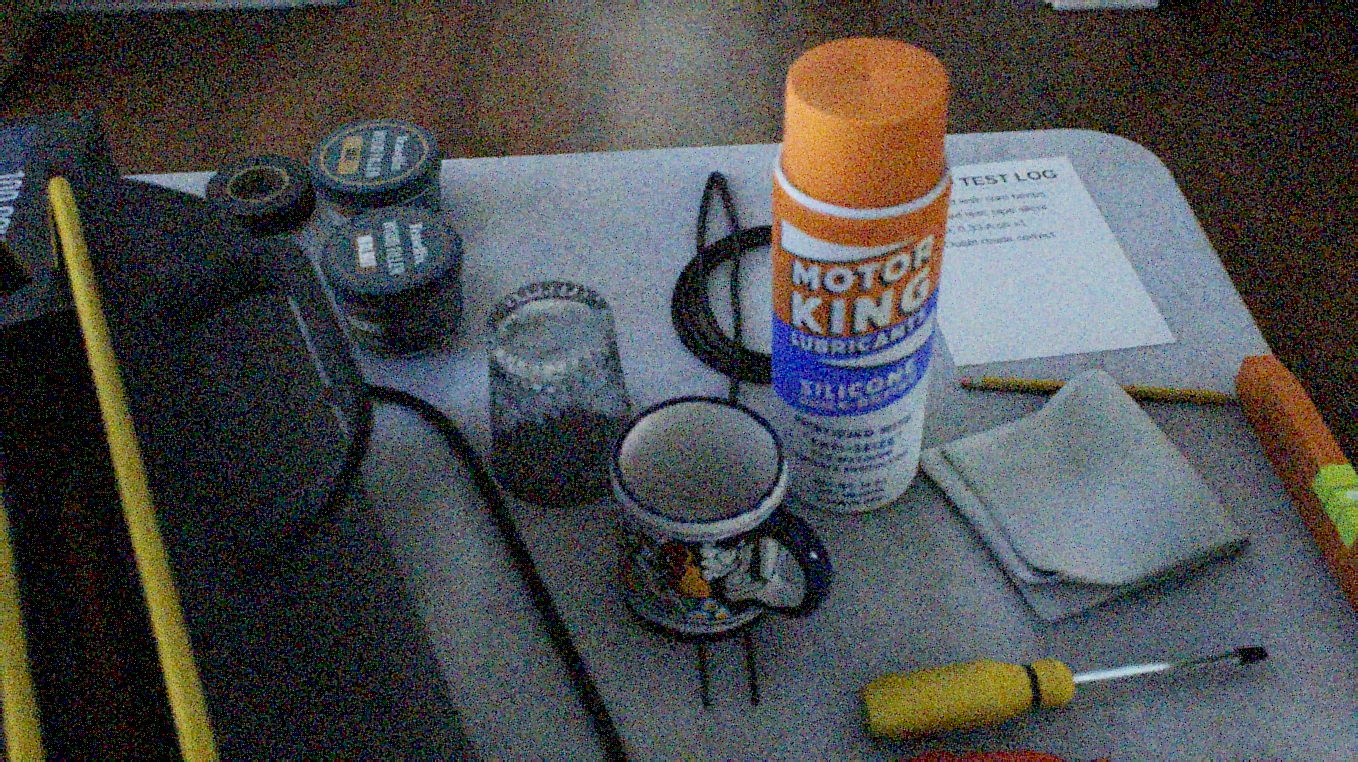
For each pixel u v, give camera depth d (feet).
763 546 2.054
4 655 1.306
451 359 2.668
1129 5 8.390
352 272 2.562
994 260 2.863
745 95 7.771
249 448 1.626
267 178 3.062
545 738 2.055
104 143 2.864
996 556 2.282
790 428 2.279
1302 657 2.140
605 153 3.172
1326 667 2.126
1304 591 2.232
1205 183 7.094
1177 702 2.084
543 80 7.919
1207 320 2.719
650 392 2.593
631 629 2.197
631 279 2.837
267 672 1.357
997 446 2.450
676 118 7.609
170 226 1.941
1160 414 2.531
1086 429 2.419
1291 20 8.293
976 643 2.168
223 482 1.553
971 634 2.180
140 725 1.892
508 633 2.195
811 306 2.050
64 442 2.170
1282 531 2.324
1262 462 2.440
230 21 8.472
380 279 2.546
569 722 2.074
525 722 2.075
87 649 1.936
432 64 8.066
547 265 2.875
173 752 2.010
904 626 2.193
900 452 2.285
